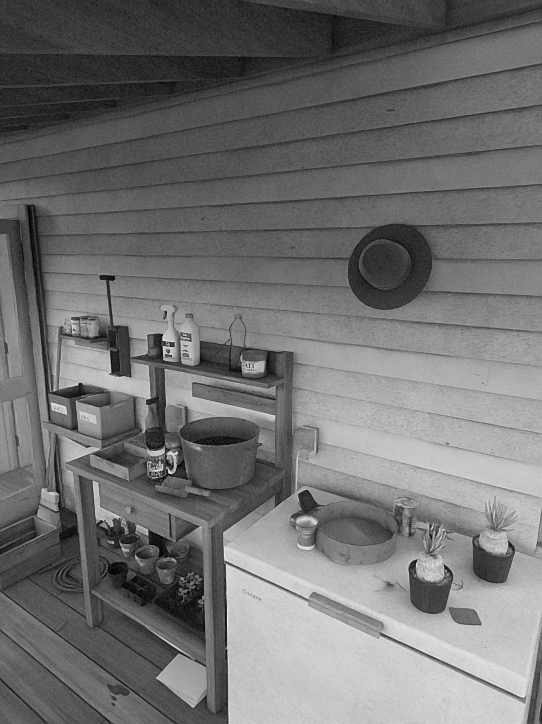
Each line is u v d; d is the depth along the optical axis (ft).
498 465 5.746
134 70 5.131
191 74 5.790
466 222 5.436
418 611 4.410
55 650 7.450
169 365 7.448
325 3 3.136
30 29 2.935
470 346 5.666
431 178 5.572
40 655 7.358
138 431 9.327
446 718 4.181
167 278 8.300
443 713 4.189
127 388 9.424
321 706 4.986
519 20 4.829
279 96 6.471
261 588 5.166
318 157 6.308
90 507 7.520
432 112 5.434
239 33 4.446
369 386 6.501
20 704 6.568
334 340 6.652
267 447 7.686
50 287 10.264
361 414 6.642
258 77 6.586
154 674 7.035
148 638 7.684
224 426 7.319
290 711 5.258
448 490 6.139
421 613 4.386
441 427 6.046
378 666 4.487
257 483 6.625
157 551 8.255
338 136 6.129
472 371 5.713
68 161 9.193
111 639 7.662
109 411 8.818
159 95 7.127
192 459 6.435
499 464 5.738
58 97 5.857
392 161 5.809
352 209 6.185
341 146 6.117
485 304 5.502
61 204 9.554
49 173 9.563
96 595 7.673
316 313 6.775
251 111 6.740
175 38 3.848
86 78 4.697
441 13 4.909
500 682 3.831
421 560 4.378
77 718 6.375
